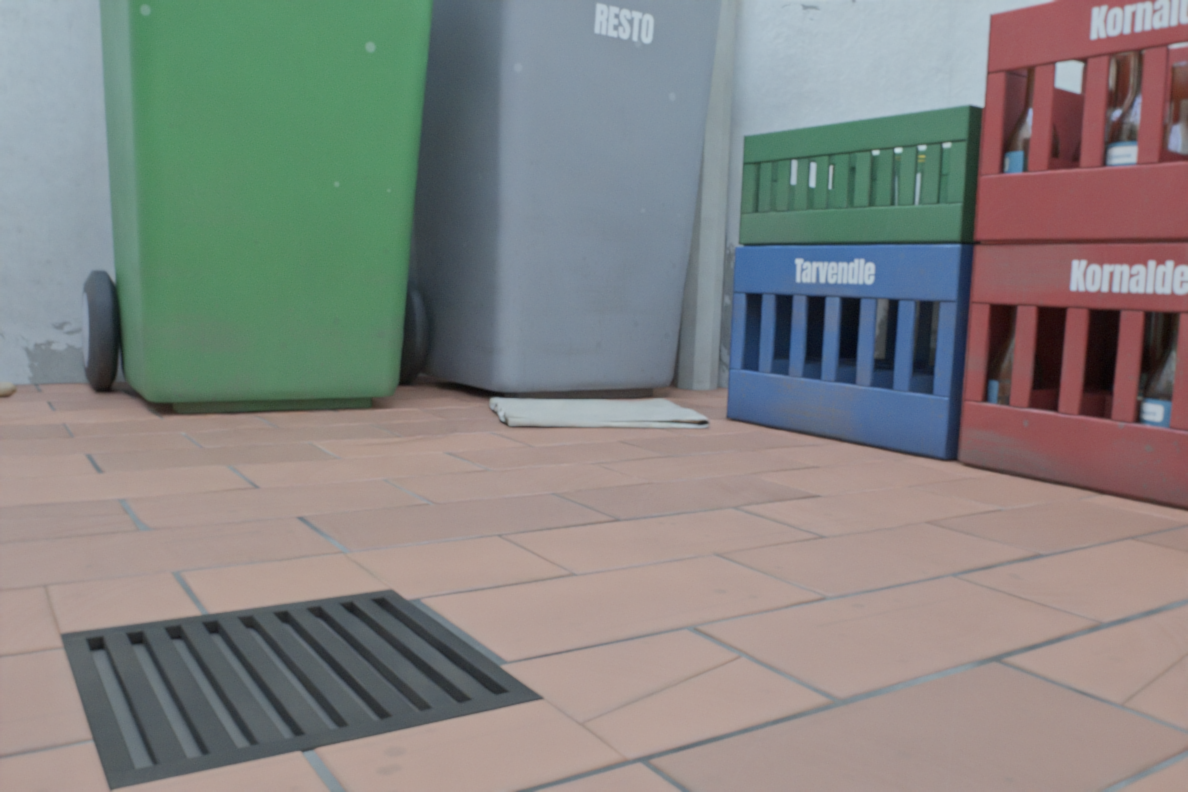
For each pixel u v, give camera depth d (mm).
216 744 435
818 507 965
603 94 1661
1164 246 1012
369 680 512
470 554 756
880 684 531
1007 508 993
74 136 1712
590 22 1622
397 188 1496
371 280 1504
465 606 636
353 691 518
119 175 1485
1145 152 1023
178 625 580
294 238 1434
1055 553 826
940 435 1258
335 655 544
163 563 701
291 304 1450
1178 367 1005
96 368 1590
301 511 872
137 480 970
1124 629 632
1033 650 589
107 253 1763
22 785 391
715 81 1961
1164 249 1012
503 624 605
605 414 1563
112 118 1517
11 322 1694
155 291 1357
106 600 616
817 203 1419
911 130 1279
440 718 471
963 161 1218
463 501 943
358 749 437
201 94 1333
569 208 1668
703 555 782
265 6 1352
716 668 547
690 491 1020
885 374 1380
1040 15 1113
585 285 1714
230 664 525
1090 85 1069
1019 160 1157
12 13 1638
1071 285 1099
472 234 1710
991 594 701
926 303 1611
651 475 1101
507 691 508
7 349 1695
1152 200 1019
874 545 827
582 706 491
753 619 629
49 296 1721
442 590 666
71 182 1718
